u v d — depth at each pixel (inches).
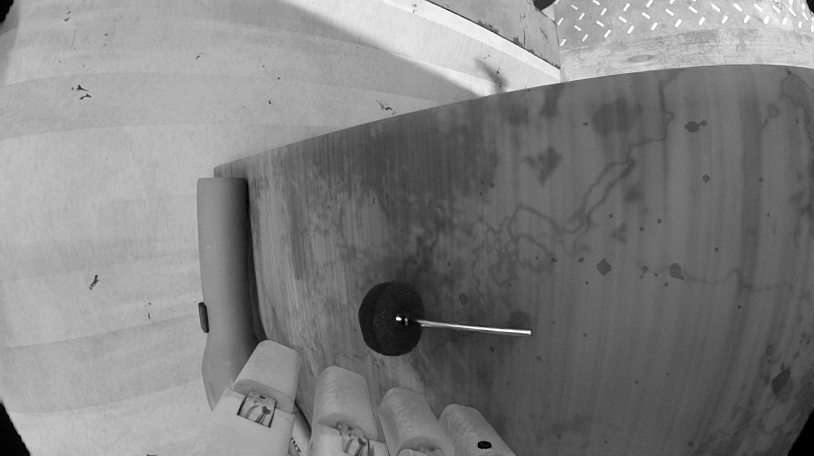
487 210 3.93
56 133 8.31
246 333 9.32
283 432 2.05
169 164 11.66
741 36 21.63
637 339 2.80
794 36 16.13
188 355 12.62
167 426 11.18
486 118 3.79
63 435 7.44
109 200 10.05
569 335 3.32
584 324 3.20
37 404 6.89
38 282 8.58
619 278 2.91
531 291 3.62
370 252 5.60
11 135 6.78
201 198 8.60
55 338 8.93
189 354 12.67
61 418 7.63
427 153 4.49
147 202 11.19
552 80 36.01
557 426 3.46
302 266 7.48
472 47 25.40
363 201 5.58
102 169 9.79
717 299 2.24
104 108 9.90
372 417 2.86
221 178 8.65
